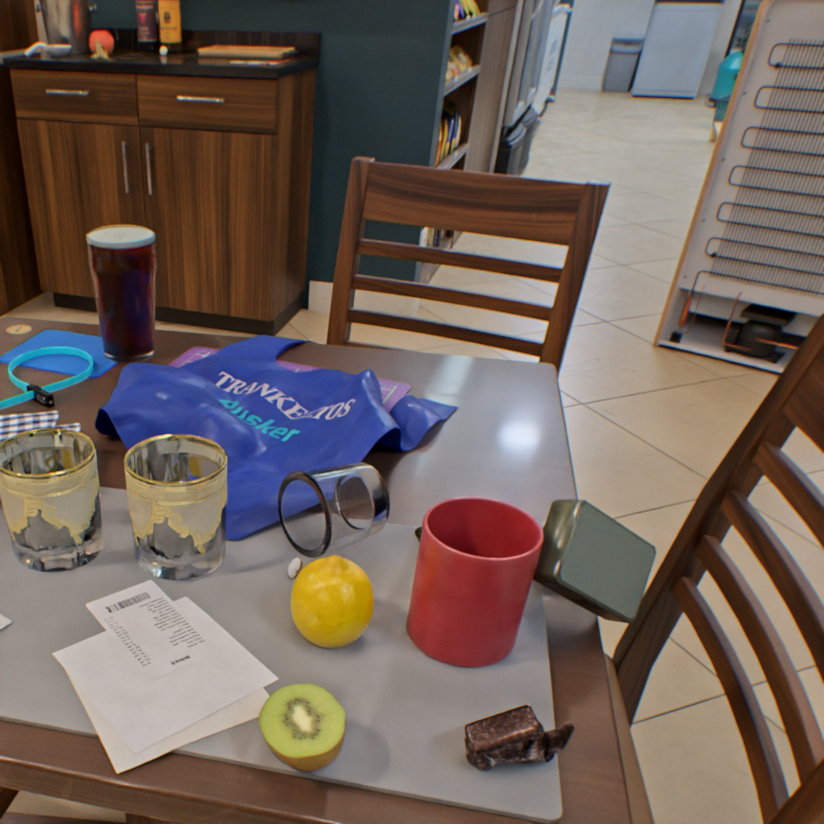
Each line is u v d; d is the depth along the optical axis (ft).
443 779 1.702
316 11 9.290
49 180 10.159
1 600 2.186
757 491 7.399
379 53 9.291
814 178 8.451
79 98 9.453
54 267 10.824
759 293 9.264
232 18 9.643
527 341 4.504
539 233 4.280
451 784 1.692
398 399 3.192
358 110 9.693
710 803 4.666
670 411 8.716
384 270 10.618
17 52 10.255
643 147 20.970
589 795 1.687
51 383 3.347
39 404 3.188
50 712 1.859
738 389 9.154
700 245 9.441
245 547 2.379
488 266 4.484
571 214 4.159
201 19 9.771
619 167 18.961
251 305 10.093
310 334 10.550
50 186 10.199
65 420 3.076
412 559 2.328
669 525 6.959
